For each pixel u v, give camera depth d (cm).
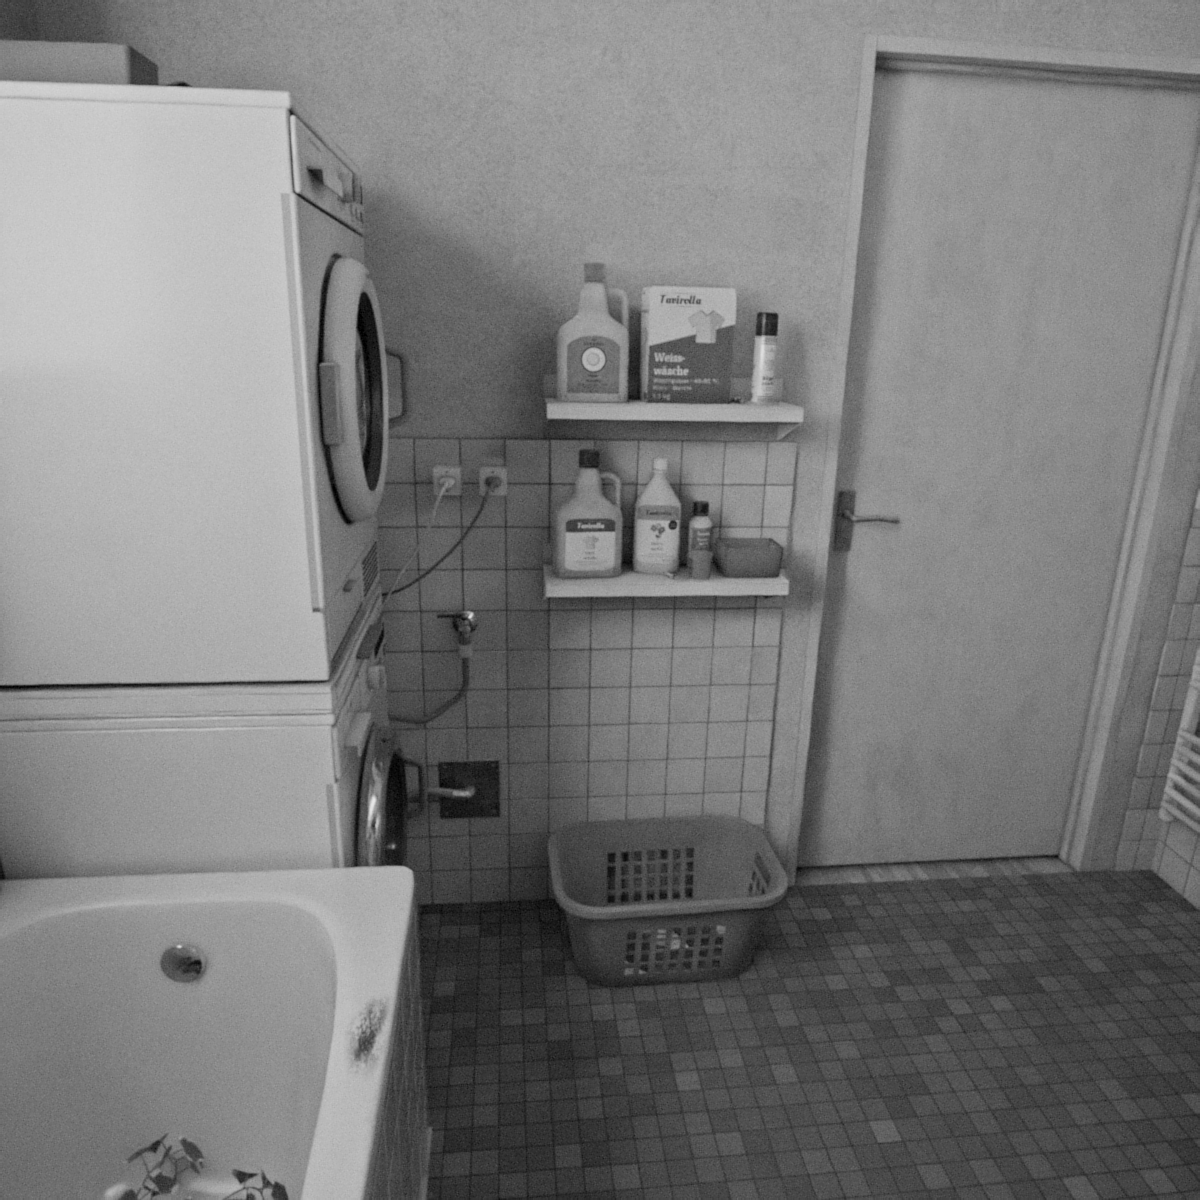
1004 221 203.0
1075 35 185.5
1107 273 209.0
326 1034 134.5
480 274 187.4
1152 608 228.2
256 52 171.0
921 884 243.5
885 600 228.0
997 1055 185.2
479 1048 184.3
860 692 235.1
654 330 181.5
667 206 187.3
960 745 243.3
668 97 181.1
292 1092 140.6
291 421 127.4
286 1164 138.4
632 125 181.9
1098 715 241.7
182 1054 140.5
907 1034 190.5
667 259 190.4
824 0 178.7
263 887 141.1
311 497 130.9
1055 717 243.9
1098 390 217.4
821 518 211.2
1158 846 249.0
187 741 140.0
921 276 204.7
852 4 179.4
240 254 120.2
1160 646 231.8
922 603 229.4
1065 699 242.5
